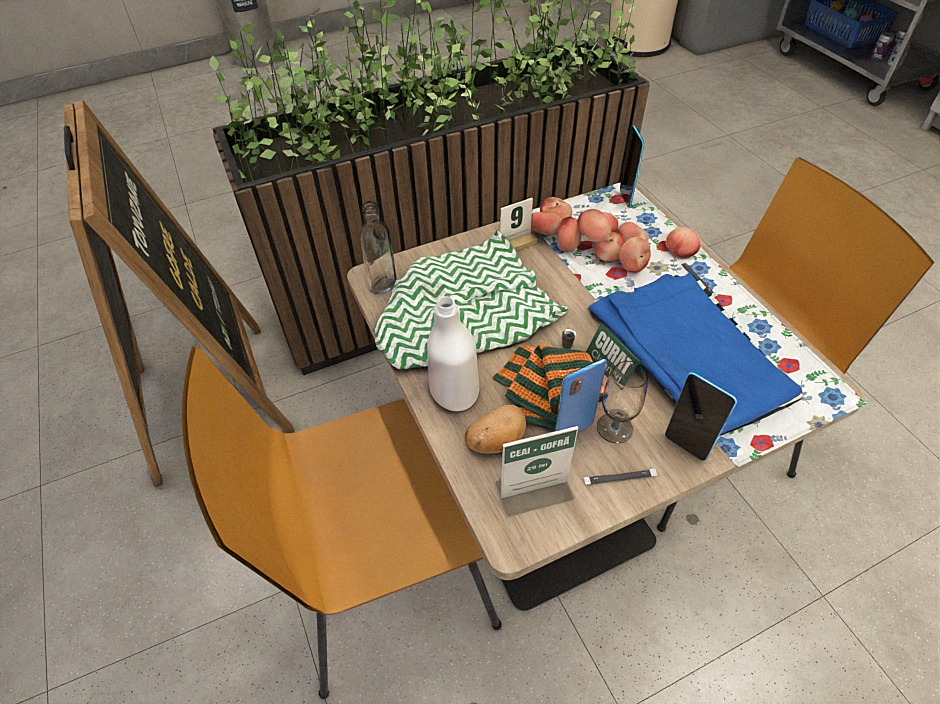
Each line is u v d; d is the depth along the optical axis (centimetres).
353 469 130.5
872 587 156.1
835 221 136.3
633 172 131.7
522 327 112.3
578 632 151.2
